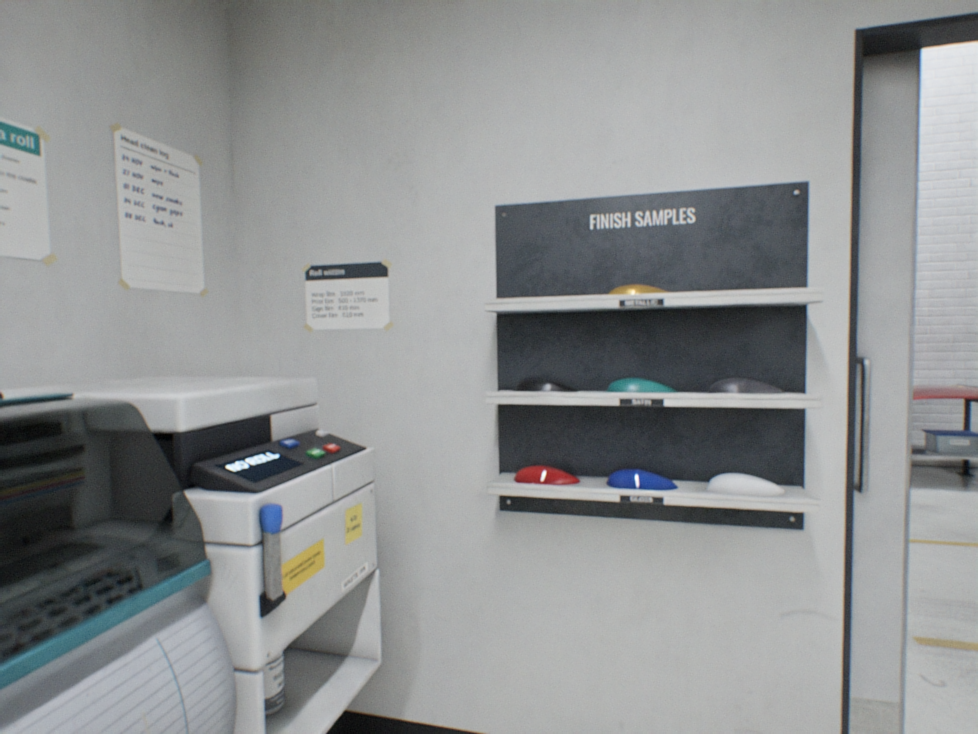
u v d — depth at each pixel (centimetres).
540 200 167.5
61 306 136.1
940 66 552.0
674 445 160.5
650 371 161.0
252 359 196.1
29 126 129.1
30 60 129.3
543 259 166.9
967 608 280.0
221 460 105.1
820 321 150.5
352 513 127.2
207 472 99.7
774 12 148.9
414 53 174.7
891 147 155.5
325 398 189.7
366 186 181.4
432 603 184.1
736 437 156.2
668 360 159.6
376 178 180.4
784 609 157.0
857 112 145.2
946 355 564.9
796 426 152.2
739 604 159.9
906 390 158.0
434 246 176.7
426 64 173.9
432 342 178.8
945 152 555.1
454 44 171.3
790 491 147.8
